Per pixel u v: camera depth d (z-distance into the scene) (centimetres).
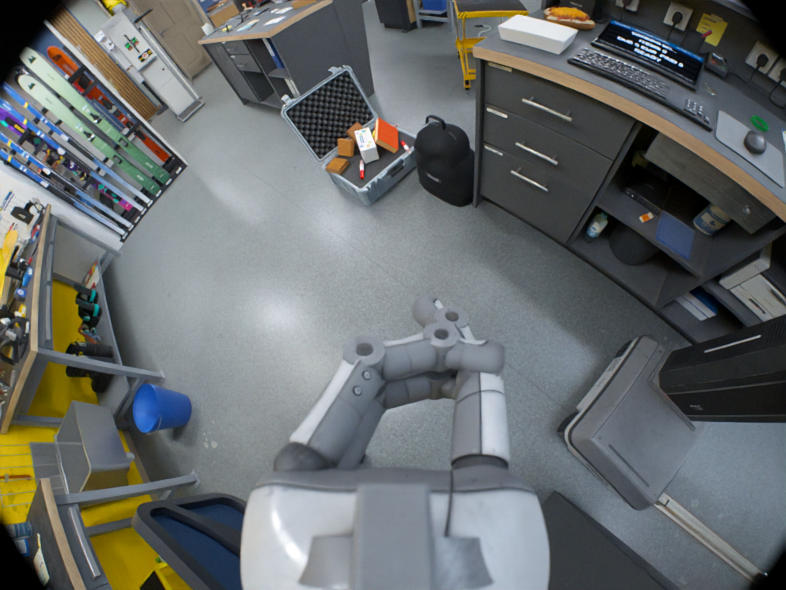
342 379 10.1
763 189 35.9
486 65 73.0
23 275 98.3
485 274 133.5
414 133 176.0
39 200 125.6
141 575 76.8
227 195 195.5
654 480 68.4
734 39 41.0
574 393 107.8
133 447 137.9
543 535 6.1
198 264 176.6
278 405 131.3
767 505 62.0
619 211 87.1
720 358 51.1
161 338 162.8
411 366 11.5
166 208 215.3
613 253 113.8
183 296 170.0
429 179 143.6
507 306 126.4
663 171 88.6
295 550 5.0
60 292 163.5
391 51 230.6
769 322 39.0
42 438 82.9
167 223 205.8
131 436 142.5
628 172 91.6
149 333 167.3
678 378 67.7
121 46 180.3
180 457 131.1
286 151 197.7
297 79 151.2
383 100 197.5
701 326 93.5
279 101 215.6
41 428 85.8
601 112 60.3
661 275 105.4
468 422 9.7
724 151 40.1
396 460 113.3
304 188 177.4
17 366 69.5
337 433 8.4
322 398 9.6
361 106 154.5
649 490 67.7
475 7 126.0
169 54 292.0
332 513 5.7
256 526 5.7
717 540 65.6
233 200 191.2
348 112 150.9
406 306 135.8
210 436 132.2
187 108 293.0
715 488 75.5
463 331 14.0
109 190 199.6
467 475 7.2
